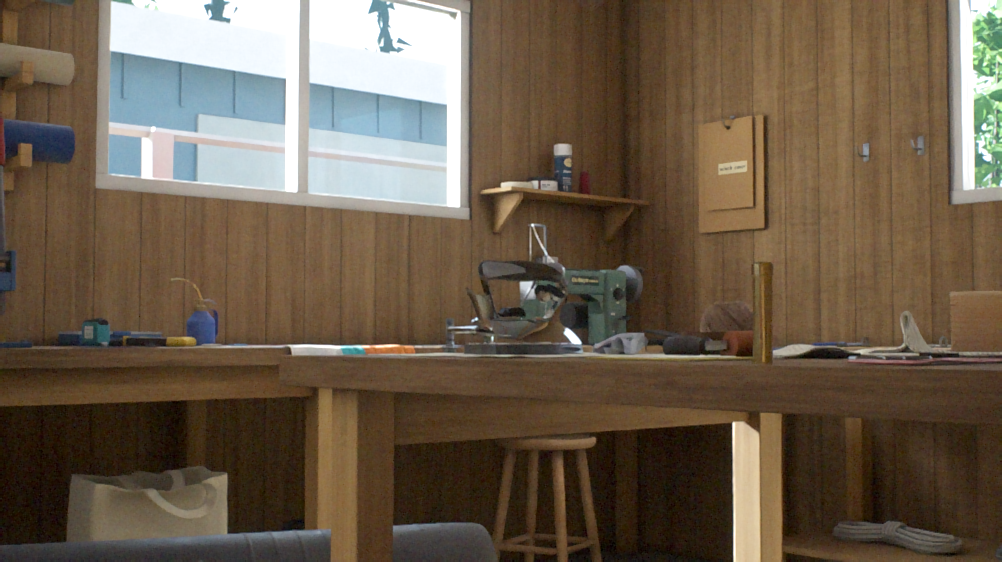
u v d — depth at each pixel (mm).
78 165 3504
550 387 1244
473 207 4459
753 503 2139
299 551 2088
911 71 4033
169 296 3672
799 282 4334
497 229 4497
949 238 3913
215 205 3782
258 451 3849
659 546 4779
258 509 3842
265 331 3880
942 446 3907
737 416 2125
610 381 1181
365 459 1591
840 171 4223
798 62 4369
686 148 4745
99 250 3535
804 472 4291
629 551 4741
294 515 3925
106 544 2014
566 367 1227
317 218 4022
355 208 4133
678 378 1117
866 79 4159
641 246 4903
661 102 4849
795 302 4344
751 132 4477
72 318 3476
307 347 2962
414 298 4269
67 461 3453
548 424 1832
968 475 3838
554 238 4719
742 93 4551
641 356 1275
